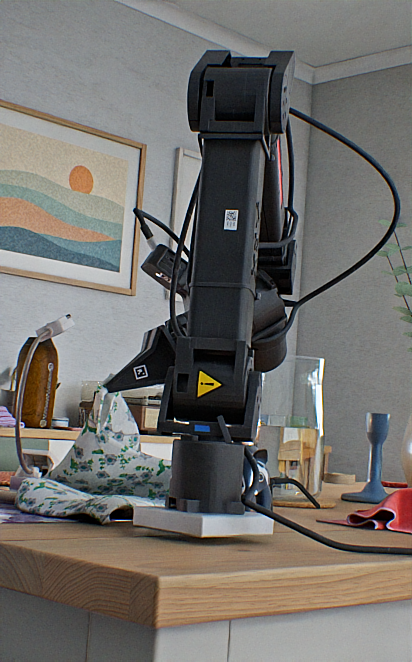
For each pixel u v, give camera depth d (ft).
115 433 3.752
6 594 2.791
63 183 12.704
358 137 15.330
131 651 2.404
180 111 14.124
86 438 3.656
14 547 2.550
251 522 2.947
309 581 2.534
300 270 15.790
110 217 13.203
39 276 12.390
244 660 2.588
